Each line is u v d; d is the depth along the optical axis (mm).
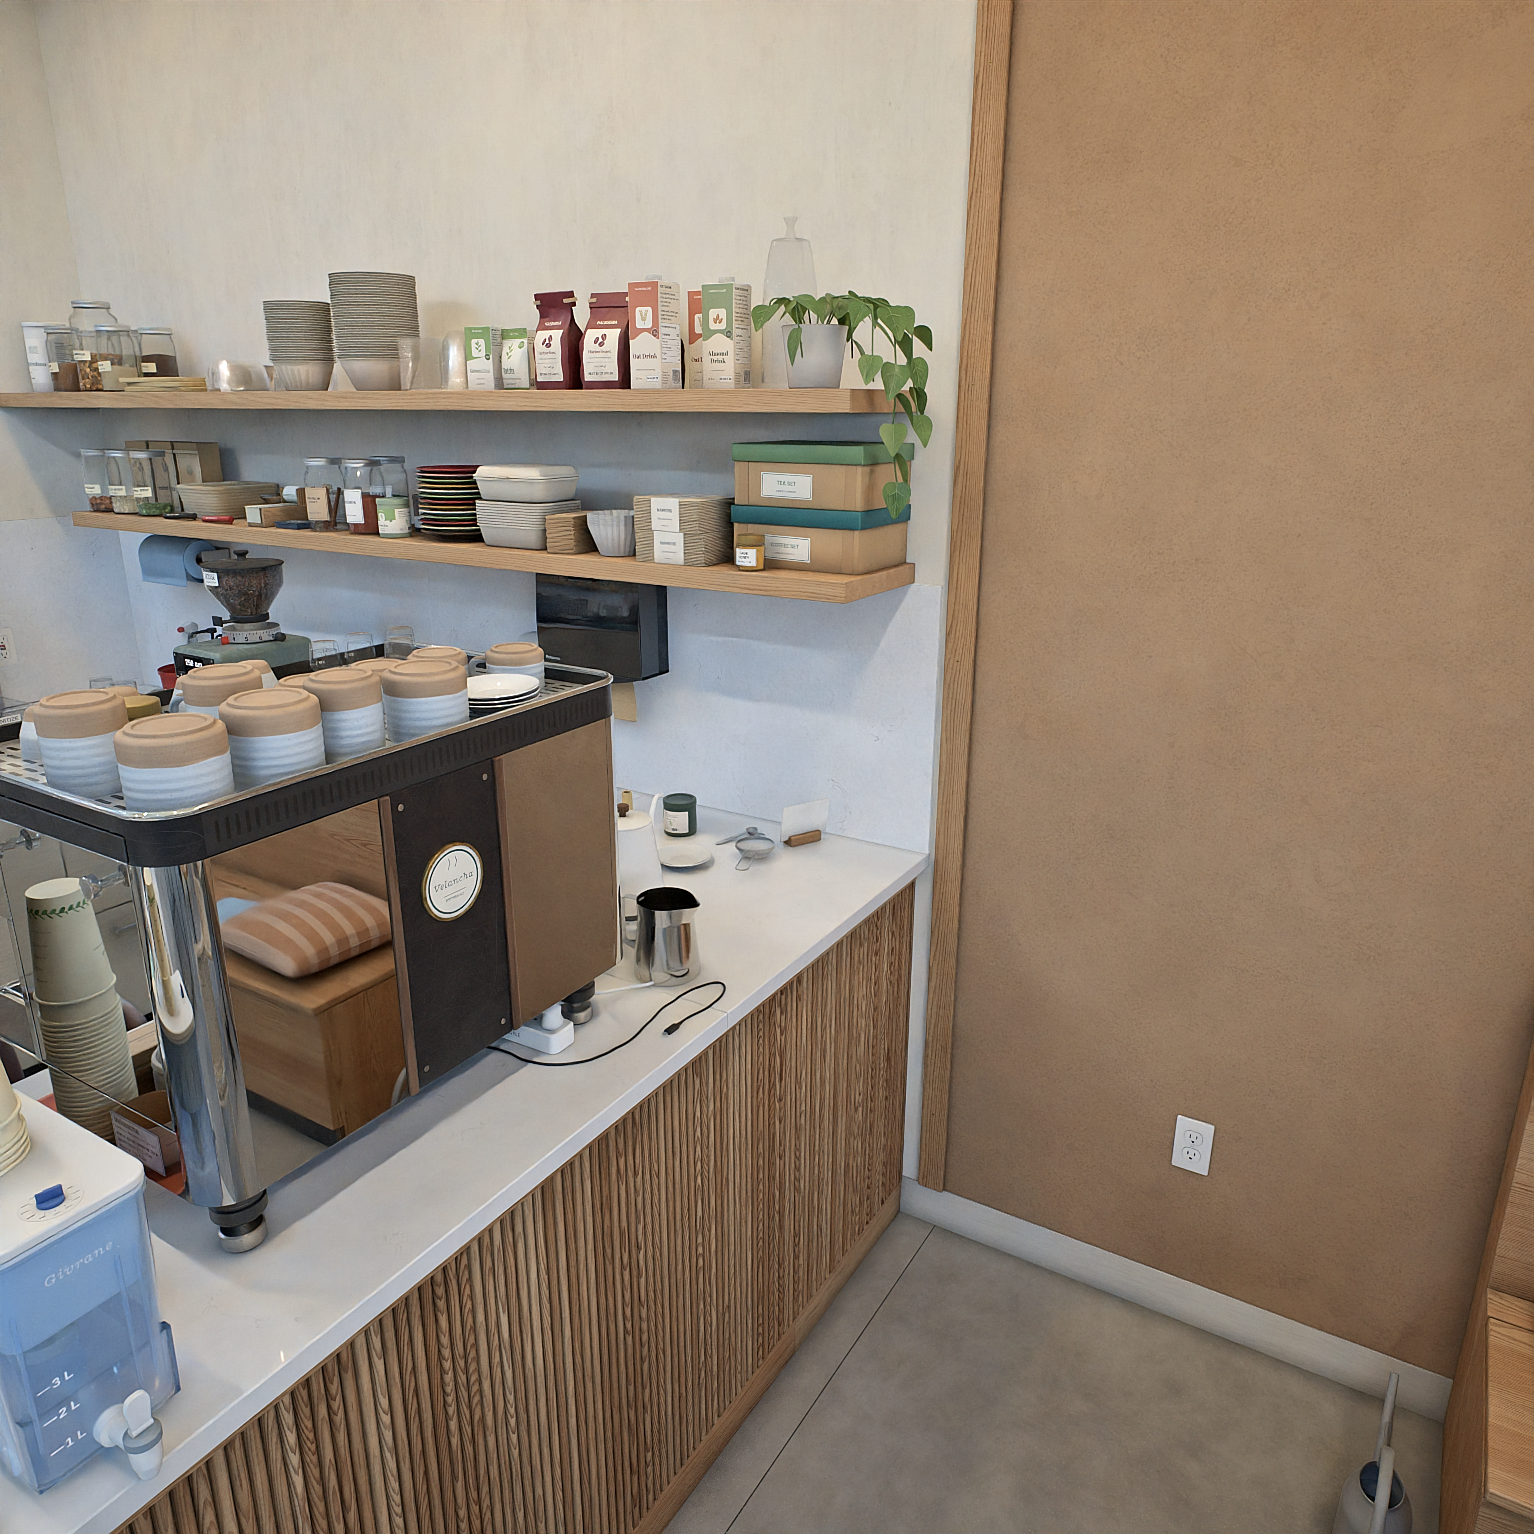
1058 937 2296
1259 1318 2273
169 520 3014
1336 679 1907
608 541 2305
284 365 2653
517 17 2410
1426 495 1773
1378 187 1705
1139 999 2238
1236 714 2005
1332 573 1869
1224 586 1962
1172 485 1964
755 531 2167
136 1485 997
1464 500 1749
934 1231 2622
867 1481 2013
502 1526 1524
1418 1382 2136
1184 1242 2322
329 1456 1231
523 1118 1503
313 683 1261
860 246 2146
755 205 2236
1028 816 2263
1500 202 1635
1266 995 2104
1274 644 1943
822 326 1956
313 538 2724
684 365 2323
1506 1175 1896
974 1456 2062
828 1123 2254
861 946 2247
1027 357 2037
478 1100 1541
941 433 2156
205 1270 1238
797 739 2490
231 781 1135
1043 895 2289
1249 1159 2203
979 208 2001
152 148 3119
